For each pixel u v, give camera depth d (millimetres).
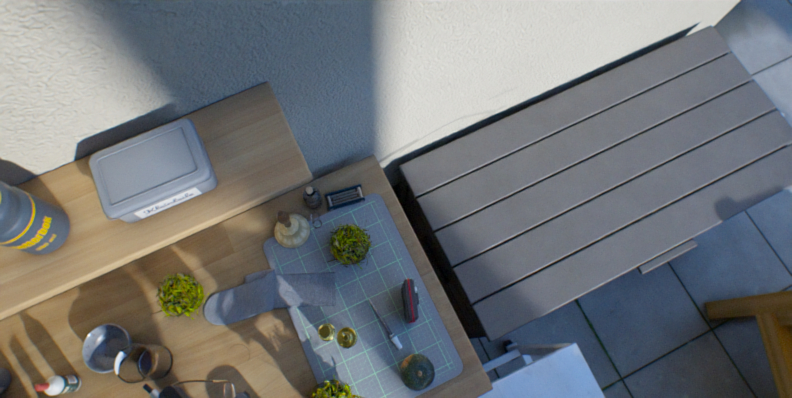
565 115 1448
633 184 1387
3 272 702
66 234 710
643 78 1486
